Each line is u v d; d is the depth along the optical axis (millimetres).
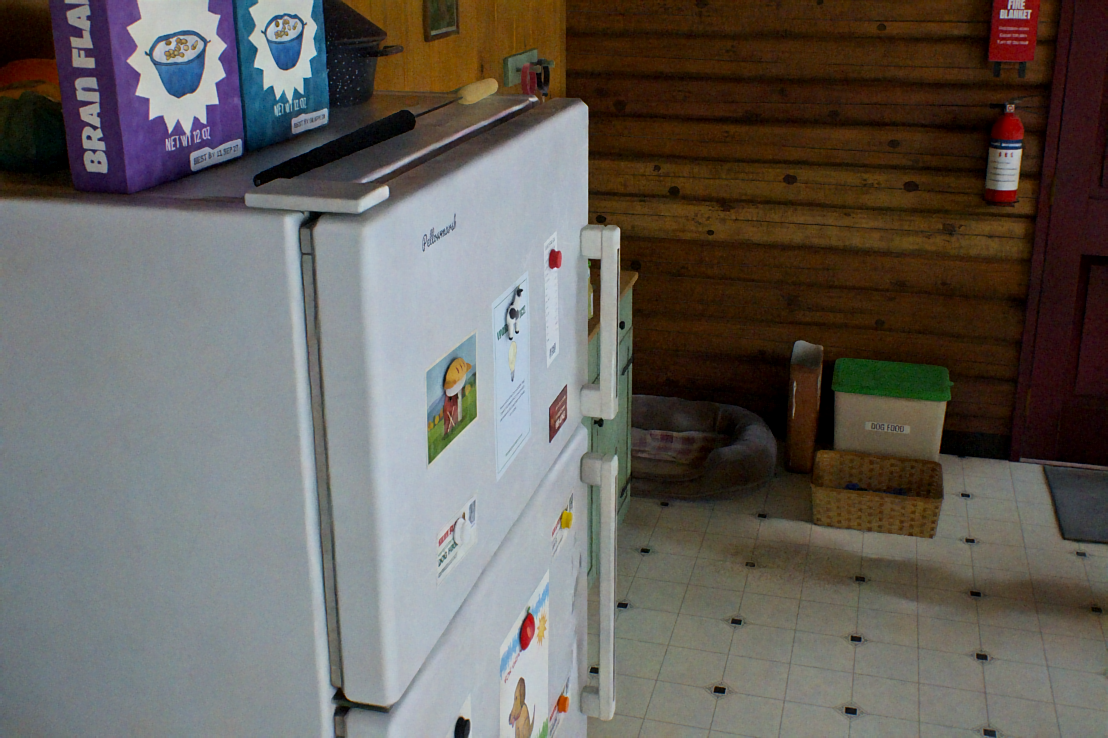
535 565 1595
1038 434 4412
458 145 1399
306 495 1095
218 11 1189
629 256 4659
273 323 1048
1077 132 4080
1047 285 4251
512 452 1448
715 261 4568
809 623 3449
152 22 1095
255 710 1183
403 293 1081
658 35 4392
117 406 1120
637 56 4425
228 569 1141
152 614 1183
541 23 4150
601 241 1689
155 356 1092
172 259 1057
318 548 1116
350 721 1160
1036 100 4099
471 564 1330
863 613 3497
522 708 1584
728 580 3677
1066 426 4376
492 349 1345
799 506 4139
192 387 1091
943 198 4274
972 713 3054
